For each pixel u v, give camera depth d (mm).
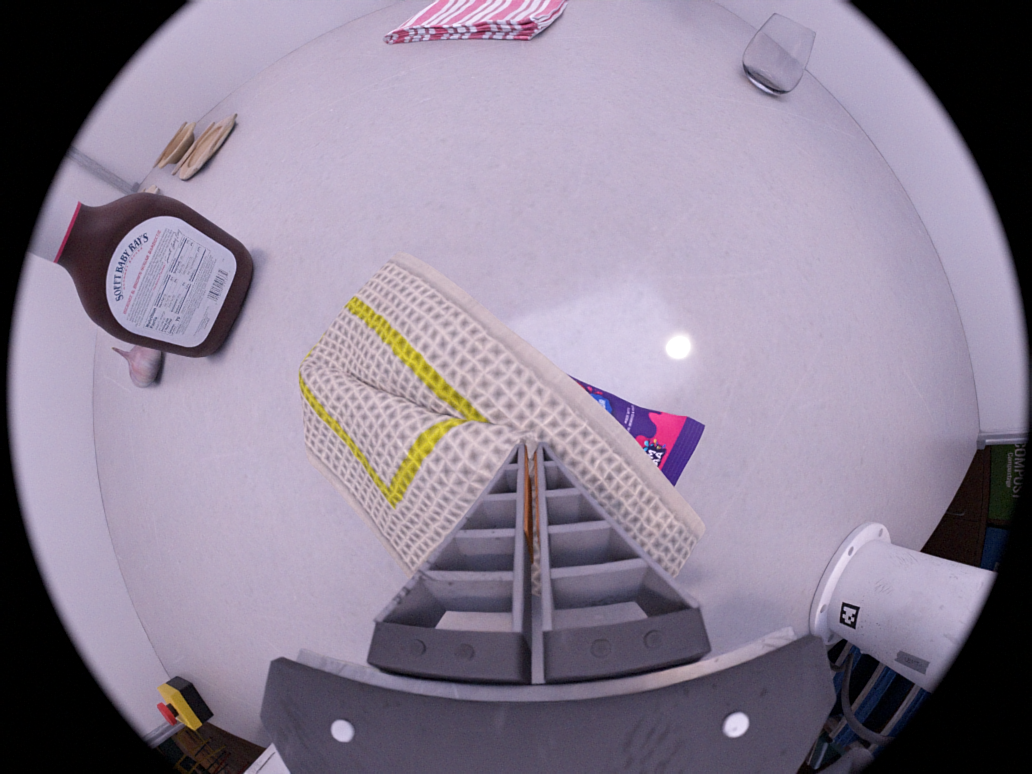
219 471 201
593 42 235
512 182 211
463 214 210
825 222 196
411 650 59
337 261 212
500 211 209
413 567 171
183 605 189
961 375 162
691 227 201
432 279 178
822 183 201
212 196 242
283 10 188
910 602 73
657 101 218
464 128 221
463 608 91
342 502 193
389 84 239
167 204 106
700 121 213
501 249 205
